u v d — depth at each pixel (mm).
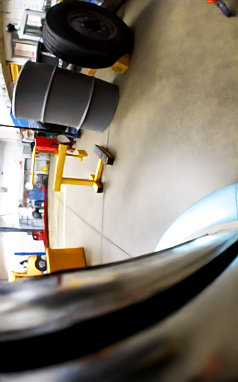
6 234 9402
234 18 233
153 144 652
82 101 900
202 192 429
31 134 8063
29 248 10224
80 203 1639
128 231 771
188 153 486
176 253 86
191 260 65
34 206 10634
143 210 680
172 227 249
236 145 334
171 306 54
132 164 789
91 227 1276
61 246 2979
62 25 571
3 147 9399
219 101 372
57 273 72
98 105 961
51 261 1218
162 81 606
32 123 5280
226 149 362
